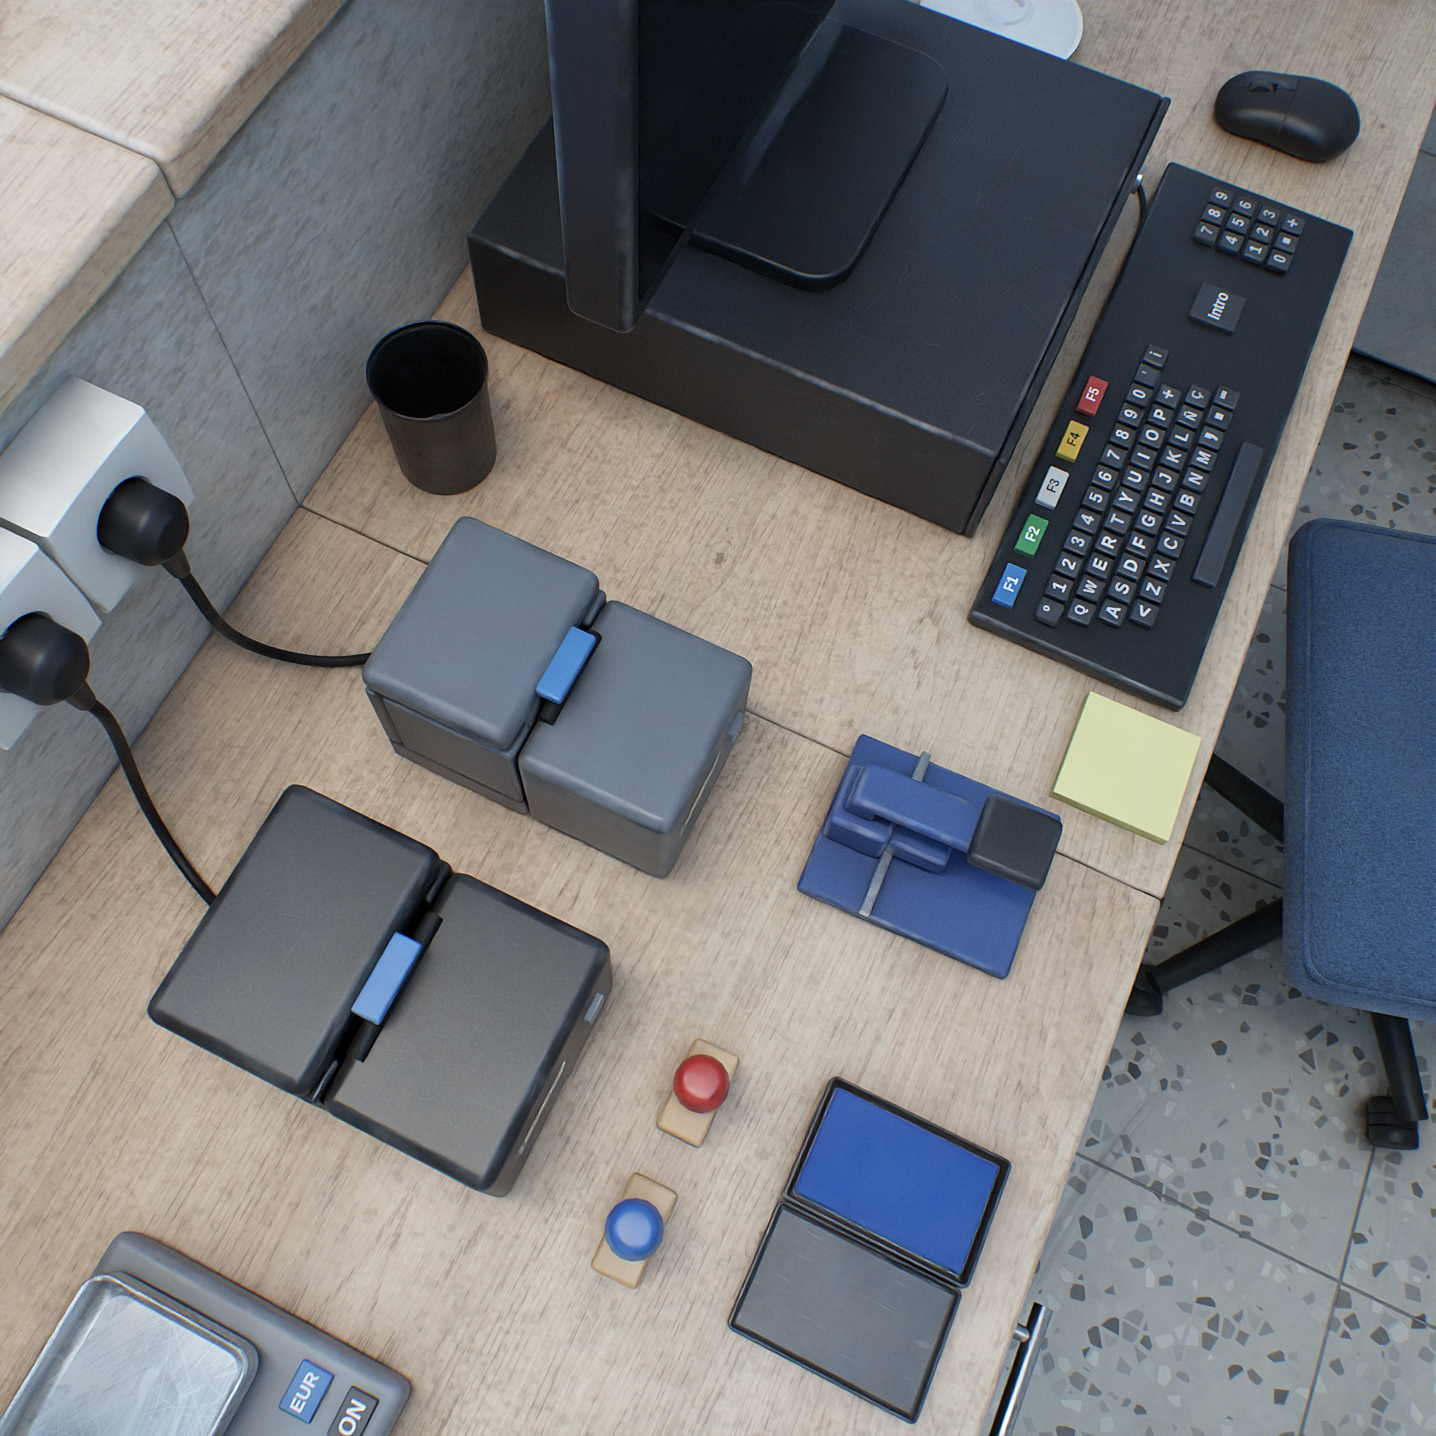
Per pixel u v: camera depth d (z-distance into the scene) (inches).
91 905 30.43
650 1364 27.31
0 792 27.87
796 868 31.52
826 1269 28.05
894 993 30.48
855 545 34.99
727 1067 28.91
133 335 25.59
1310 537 49.03
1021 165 35.15
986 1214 28.50
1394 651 46.91
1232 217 38.78
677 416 36.30
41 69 24.03
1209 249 38.55
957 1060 29.96
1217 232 38.55
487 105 35.09
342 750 32.15
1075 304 33.50
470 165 35.64
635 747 28.11
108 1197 28.06
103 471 23.80
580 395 36.42
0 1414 26.44
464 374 34.13
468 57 33.07
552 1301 27.68
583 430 35.99
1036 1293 55.09
